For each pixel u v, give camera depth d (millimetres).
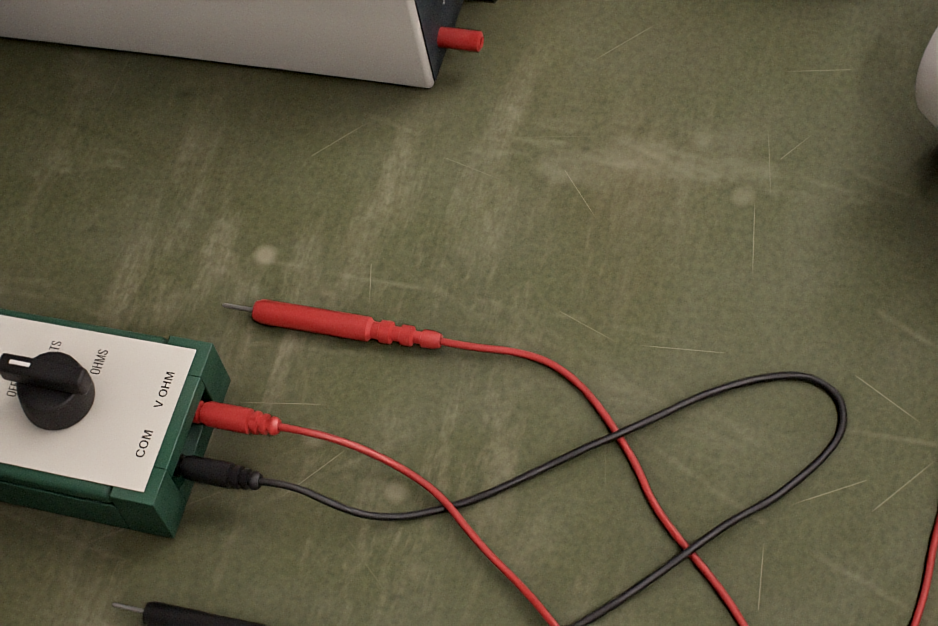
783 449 794
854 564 763
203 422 810
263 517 808
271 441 827
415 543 793
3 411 808
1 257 896
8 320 832
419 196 882
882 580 758
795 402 804
